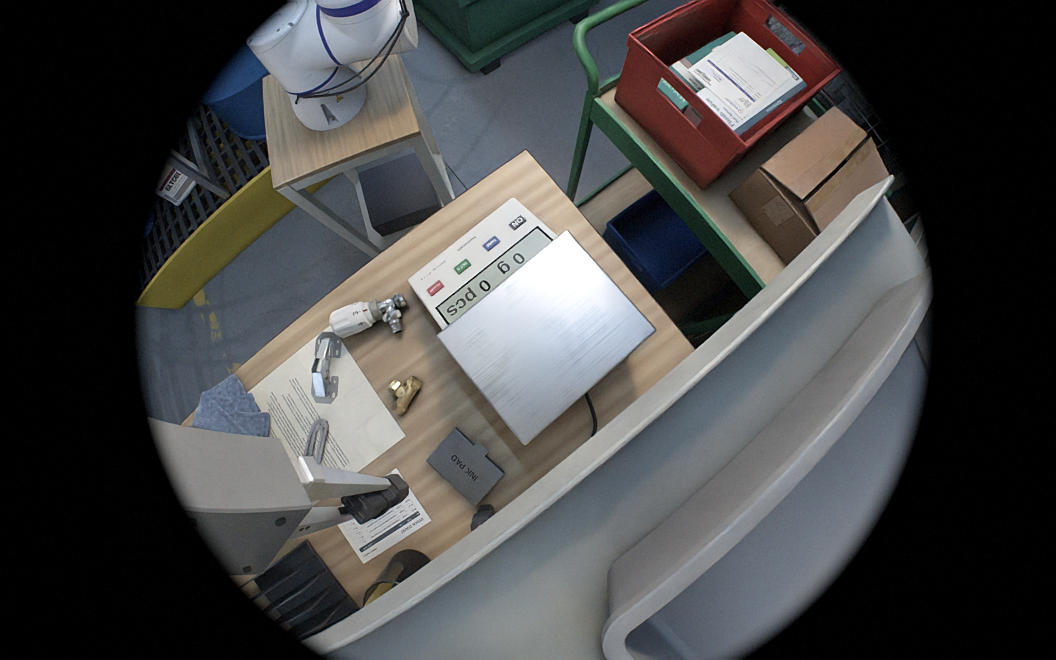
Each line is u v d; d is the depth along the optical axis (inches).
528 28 62.54
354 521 21.57
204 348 58.20
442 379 23.01
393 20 23.39
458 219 24.57
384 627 4.66
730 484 4.37
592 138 64.20
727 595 4.61
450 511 21.83
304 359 23.09
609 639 3.28
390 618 4.26
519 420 18.67
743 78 25.04
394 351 23.25
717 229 26.88
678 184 27.39
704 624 4.54
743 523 3.45
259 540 6.48
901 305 4.46
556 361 19.12
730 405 5.17
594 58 66.93
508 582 4.79
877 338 4.41
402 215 51.48
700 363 5.08
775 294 5.24
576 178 41.96
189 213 49.67
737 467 4.62
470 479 21.54
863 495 4.80
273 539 6.81
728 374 5.24
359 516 10.08
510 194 24.86
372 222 51.31
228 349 58.22
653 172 28.60
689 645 4.49
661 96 24.84
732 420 5.14
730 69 25.15
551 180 25.03
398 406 21.72
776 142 29.20
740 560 4.69
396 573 19.97
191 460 5.62
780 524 4.76
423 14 63.14
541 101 65.29
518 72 66.27
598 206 54.52
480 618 4.71
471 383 22.99
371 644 4.60
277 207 58.51
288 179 31.47
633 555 4.52
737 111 24.56
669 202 29.49
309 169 31.61
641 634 3.96
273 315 59.17
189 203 50.06
